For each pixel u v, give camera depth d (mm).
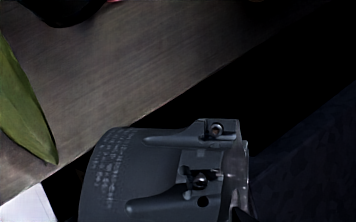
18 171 374
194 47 447
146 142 215
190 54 445
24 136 344
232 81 846
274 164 547
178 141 215
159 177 199
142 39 418
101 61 401
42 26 371
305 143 570
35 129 346
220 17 458
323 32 793
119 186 201
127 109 419
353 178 625
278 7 494
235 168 221
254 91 875
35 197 541
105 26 399
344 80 804
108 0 393
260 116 829
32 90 349
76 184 990
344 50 720
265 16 487
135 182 200
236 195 230
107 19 399
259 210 543
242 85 859
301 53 817
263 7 484
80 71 392
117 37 406
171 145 214
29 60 369
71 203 1006
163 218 194
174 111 791
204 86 816
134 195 198
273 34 495
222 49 464
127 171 203
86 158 901
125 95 416
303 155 570
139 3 412
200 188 198
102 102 406
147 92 427
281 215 563
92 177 204
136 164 204
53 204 985
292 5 504
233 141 215
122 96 415
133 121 423
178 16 434
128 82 416
